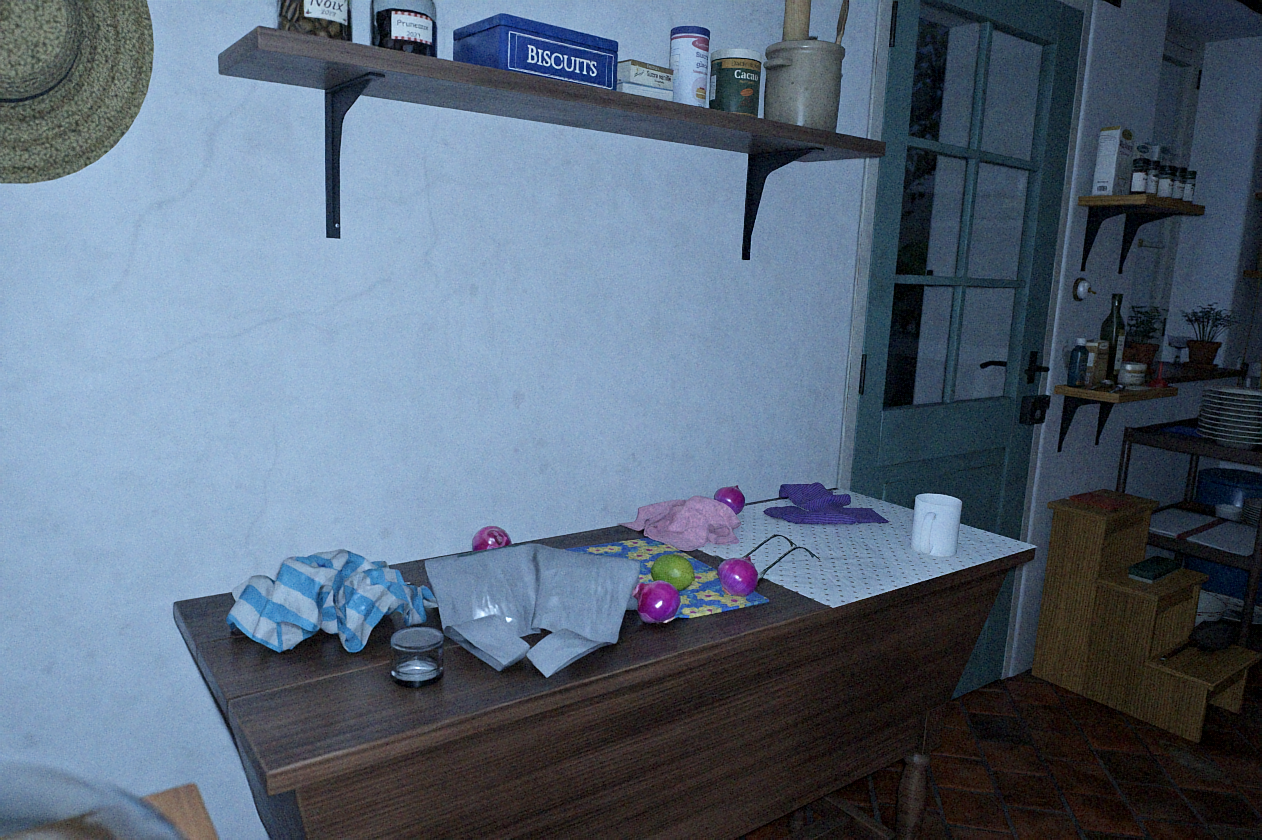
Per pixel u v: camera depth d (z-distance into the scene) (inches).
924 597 59.79
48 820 49.33
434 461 60.07
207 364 50.46
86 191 45.54
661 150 67.07
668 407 71.75
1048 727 101.95
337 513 56.58
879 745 64.23
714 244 71.79
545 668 41.75
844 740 60.54
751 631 48.16
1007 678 114.27
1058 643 112.09
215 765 54.52
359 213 54.23
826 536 65.81
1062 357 108.59
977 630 66.66
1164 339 152.35
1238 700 106.60
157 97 46.74
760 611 50.92
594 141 63.40
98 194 45.88
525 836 44.32
